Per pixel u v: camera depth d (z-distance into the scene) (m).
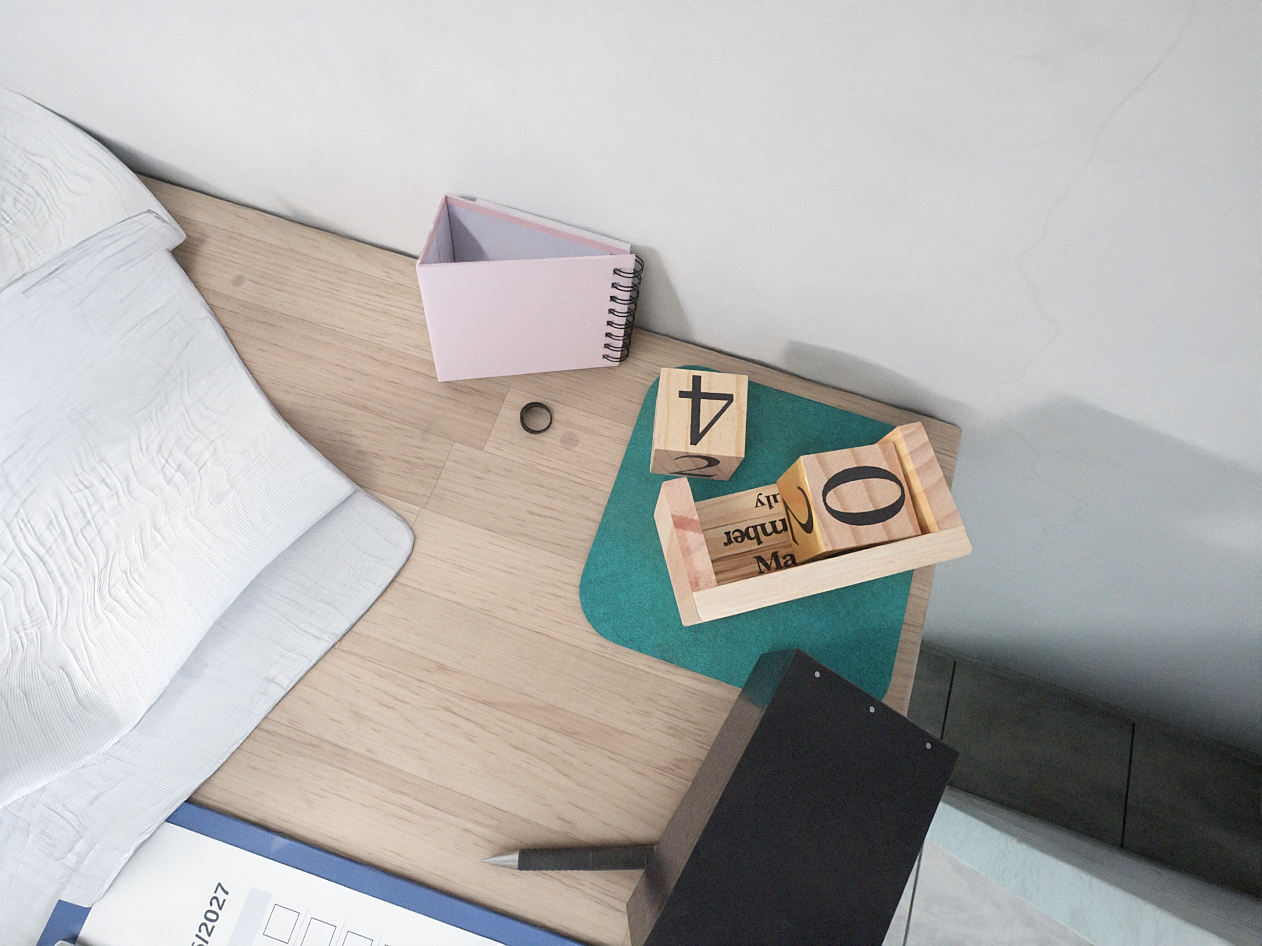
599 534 0.331
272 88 0.283
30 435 0.333
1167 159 0.179
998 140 0.191
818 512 0.270
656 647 0.314
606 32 0.201
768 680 0.270
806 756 0.243
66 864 0.281
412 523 0.335
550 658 0.315
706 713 0.308
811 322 0.313
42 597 0.321
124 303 0.360
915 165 0.209
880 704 0.250
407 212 0.343
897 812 0.237
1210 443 0.296
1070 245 0.218
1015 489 0.412
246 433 0.340
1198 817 1.064
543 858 0.282
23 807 0.283
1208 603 0.486
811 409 0.351
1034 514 0.439
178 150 0.364
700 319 0.345
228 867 0.284
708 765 0.281
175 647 0.292
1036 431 0.337
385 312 0.371
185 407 0.351
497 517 0.336
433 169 0.299
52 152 0.385
